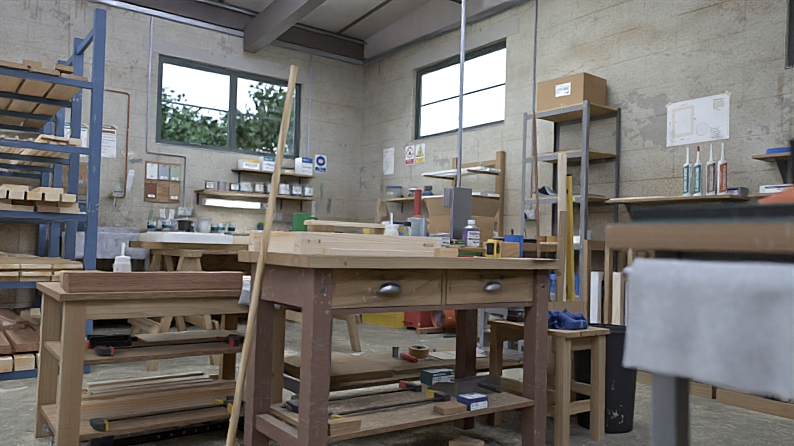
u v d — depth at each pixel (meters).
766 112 3.877
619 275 4.103
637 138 4.574
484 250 2.534
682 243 0.871
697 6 4.262
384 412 2.227
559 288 3.146
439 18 6.487
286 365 2.909
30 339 3.796
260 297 2.230
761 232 0.789
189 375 2.868
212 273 2.438
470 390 2.503
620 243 0.949
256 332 2.220
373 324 6.429
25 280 3.594
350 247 2.048
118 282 2.238
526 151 5.435
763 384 0.724
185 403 2.564
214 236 4.127
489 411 2.332
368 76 7.536
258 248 2.236
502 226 5.605
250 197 6.762
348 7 6.743
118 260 2.376
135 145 6.075
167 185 6.236
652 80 4.501
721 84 4.105
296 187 6.798
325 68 7.325
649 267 0.847
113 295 2.209
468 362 2.820
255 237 2.241
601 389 2.724
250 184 6.500
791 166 0.916
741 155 3.983
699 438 2.812
